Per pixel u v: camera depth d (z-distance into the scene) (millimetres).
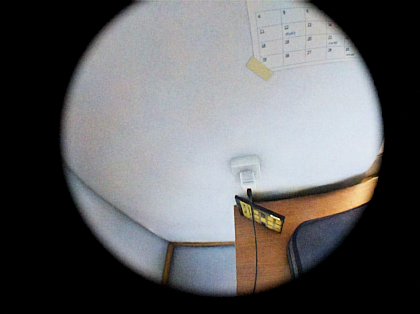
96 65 238
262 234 409
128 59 236
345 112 296
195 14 196
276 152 378
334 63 233
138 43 220
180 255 981
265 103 290
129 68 246
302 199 461
